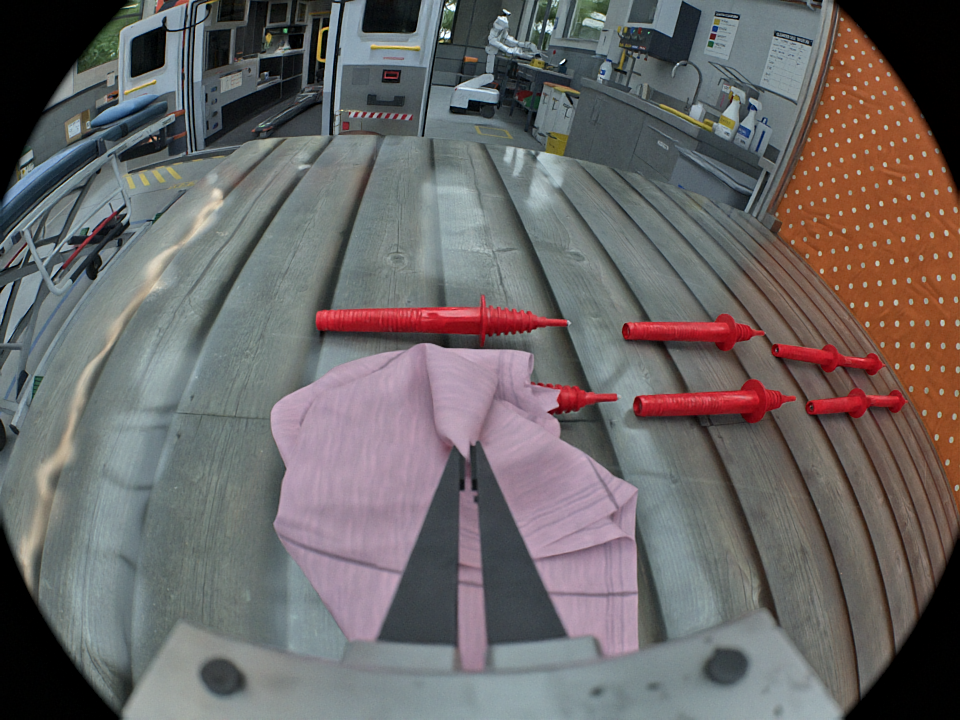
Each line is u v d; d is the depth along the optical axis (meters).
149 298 0.250
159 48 1.680
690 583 0.174
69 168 0.609
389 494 0.157
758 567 0.181
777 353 0.341
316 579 0.135
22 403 0.538
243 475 0.177
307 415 0.170
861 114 0.394
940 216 0.268
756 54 1.188
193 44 1.858
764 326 0.389
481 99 4.155
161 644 0.100
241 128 3.268
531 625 0.062
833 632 0.138
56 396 0.162
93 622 0.085
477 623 0.139
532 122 4.689
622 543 0.180
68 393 0.168
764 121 1.317
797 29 0.833
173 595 0.121
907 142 0.293
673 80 1.964
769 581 0.174
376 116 2.755
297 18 4.028
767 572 0.178
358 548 0.142
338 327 0.253
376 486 0.157
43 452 0.131
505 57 5.251
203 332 0.238
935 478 0.261
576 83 3.527
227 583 0.136
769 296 0.457
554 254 0.387
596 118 2.027
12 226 0.397
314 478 0.150
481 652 0.133
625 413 0.255
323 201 0.398
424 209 0.412
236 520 0.160
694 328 0.308
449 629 0.061
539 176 0.564
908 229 0.366
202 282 0.275
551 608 0.067
